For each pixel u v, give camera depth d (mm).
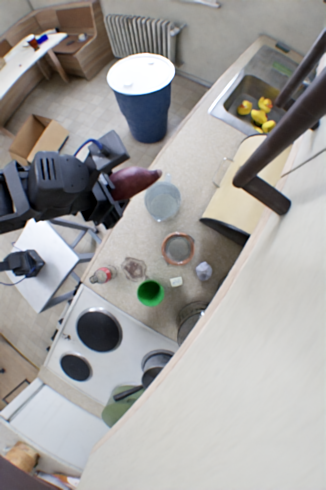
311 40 576
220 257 707
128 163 1593
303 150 136
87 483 74
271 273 99
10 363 1523
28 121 1298
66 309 846
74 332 699
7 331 1538
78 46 1179
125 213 713
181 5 755
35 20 930
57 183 194
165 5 788
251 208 544
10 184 190
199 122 726
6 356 1526
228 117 725
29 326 1542
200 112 728
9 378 1513
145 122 1240
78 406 685
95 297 704
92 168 240
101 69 1640
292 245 93
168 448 64
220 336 110
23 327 1541
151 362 635
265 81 736
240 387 63
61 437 453
